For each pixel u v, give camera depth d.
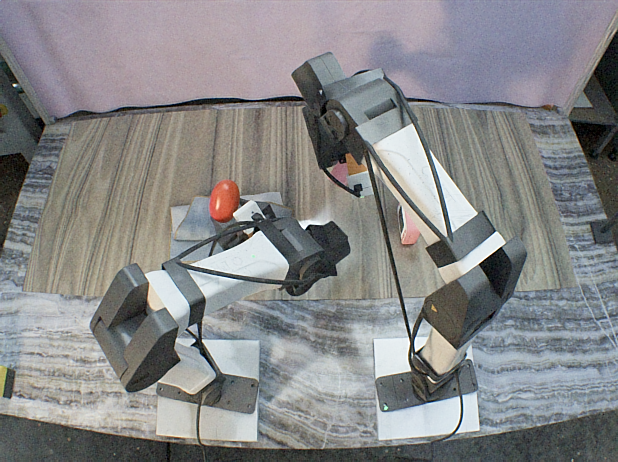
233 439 0.749
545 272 0.916
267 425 0.774
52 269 0.922
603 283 0.901
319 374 0.823
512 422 0.762
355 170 0.629
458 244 0.414
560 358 0.821
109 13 0.872
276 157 1.070
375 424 0.774
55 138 1.126
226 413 0.773
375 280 0.914
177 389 0.784
